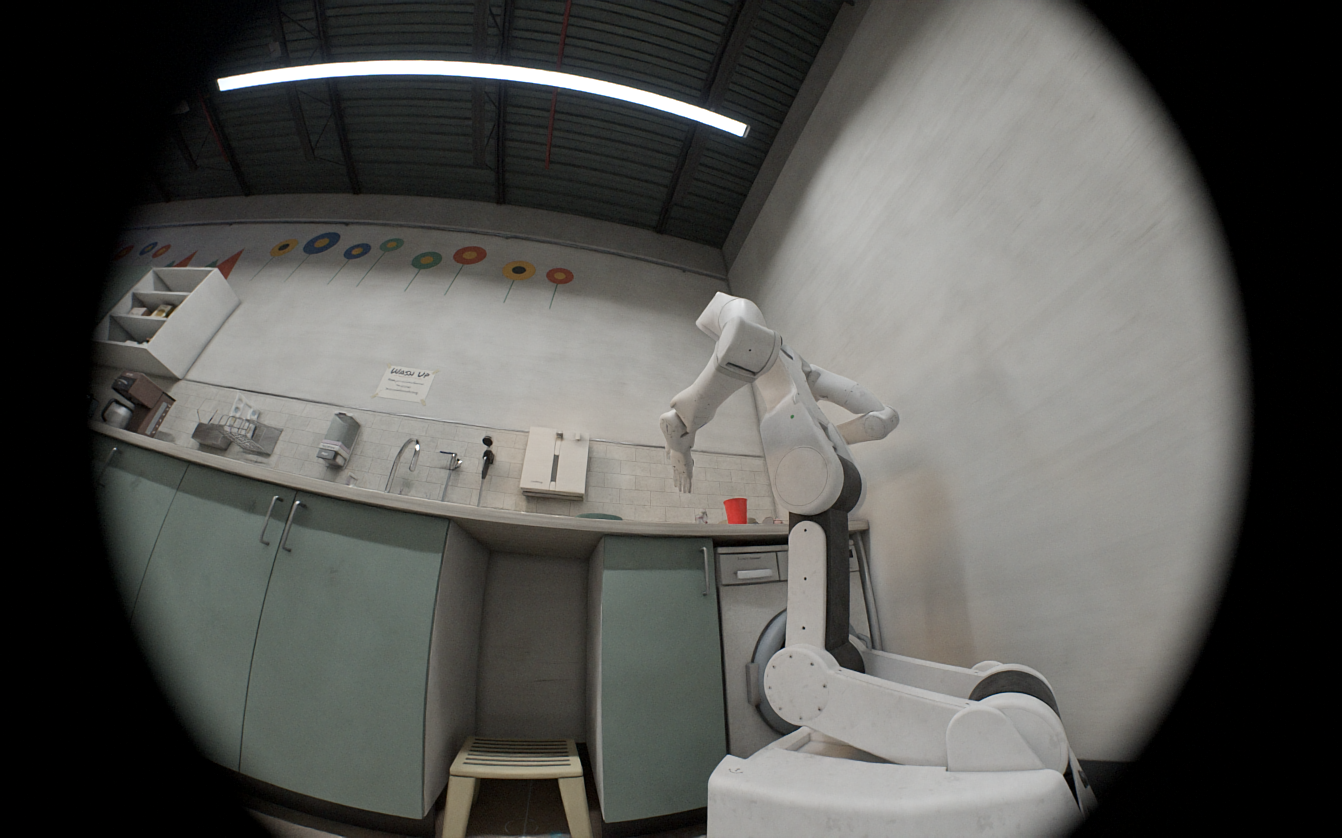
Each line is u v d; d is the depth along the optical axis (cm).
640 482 162.4
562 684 106.0
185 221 141.3
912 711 33.5
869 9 105.8
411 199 243.4
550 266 228.2
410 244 200.7
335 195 219.2
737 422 202.2
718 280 281.8
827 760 36.8
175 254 118.0
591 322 209.8
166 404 75.5
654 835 52.2
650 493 160.9
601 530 86.4
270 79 79.3
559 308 208.3
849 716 39.9
